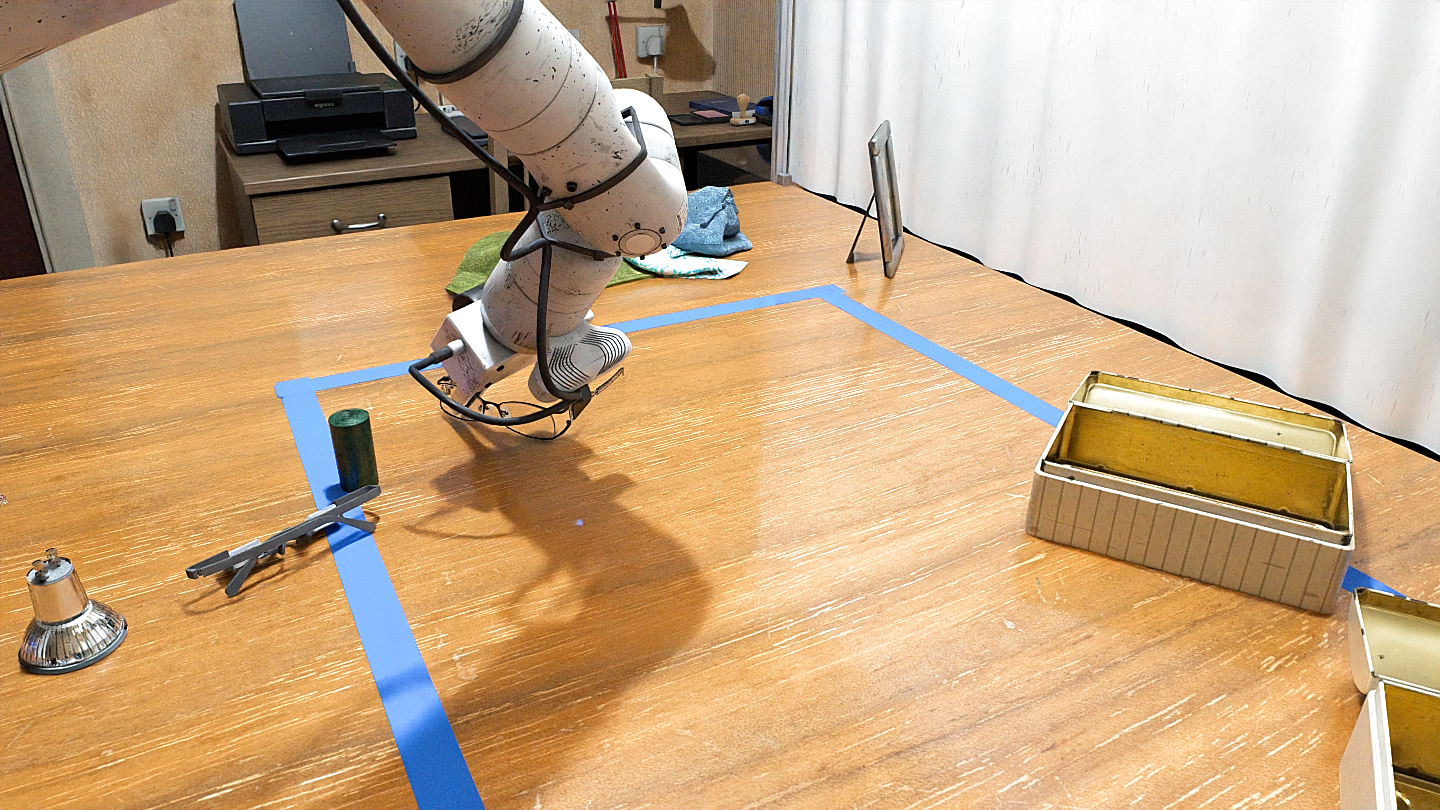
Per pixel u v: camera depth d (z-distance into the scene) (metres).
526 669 0.607
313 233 2.083
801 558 0.715
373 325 1.106
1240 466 0.767
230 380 0.974
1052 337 1.096
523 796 0.519
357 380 0.976
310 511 0.763
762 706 0.581
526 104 0.508
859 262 1.323
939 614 0.659
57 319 1.116
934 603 0.670
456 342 0.740
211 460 0.831
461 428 0.888
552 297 0.696
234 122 2.146
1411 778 0.525
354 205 2.102
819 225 1.478
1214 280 1.020
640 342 1.070
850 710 0.579
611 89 0.560
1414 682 0.570
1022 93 1.207
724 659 0.618
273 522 0.748
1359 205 0.879
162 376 0.980
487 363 0.741
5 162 2.253
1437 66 0.797
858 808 0.514
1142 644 0.633
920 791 0.525
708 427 0.895
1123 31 1.058
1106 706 0.582
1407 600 0.606
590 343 0.754
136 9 0.366
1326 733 0.562
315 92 2.180
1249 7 0.925
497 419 0.715
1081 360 1.040
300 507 0.768
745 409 0.929
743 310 1.158
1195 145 1.021
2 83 2.200
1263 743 0.555
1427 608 0.603
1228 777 0.533
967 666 0.613
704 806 0.515
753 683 0.598
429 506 0.772
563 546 0.725
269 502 0.773
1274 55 0.917
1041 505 0.731
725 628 0.644
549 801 0.516
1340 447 0.801
